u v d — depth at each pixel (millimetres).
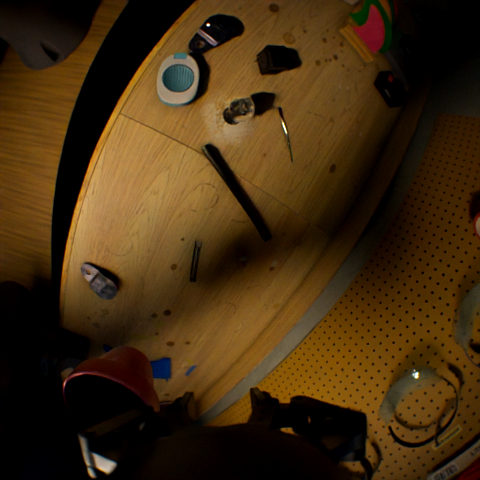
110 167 371
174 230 480
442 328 266
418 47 301
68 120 352
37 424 1109
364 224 544
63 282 442
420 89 408
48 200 420
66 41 216
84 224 403
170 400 853
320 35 329
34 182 382
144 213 440
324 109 437
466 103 263
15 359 343
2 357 290
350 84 414
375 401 318
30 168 361
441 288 298
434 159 370
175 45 287
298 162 489
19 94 250
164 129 372
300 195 534
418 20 273
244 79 362
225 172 433
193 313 612
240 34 303
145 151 381
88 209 392
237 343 745
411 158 463
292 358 588
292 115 427
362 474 220
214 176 450
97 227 417
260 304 677
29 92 263
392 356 341
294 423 93
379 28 244
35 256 465
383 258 461
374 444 254
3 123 263
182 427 64
